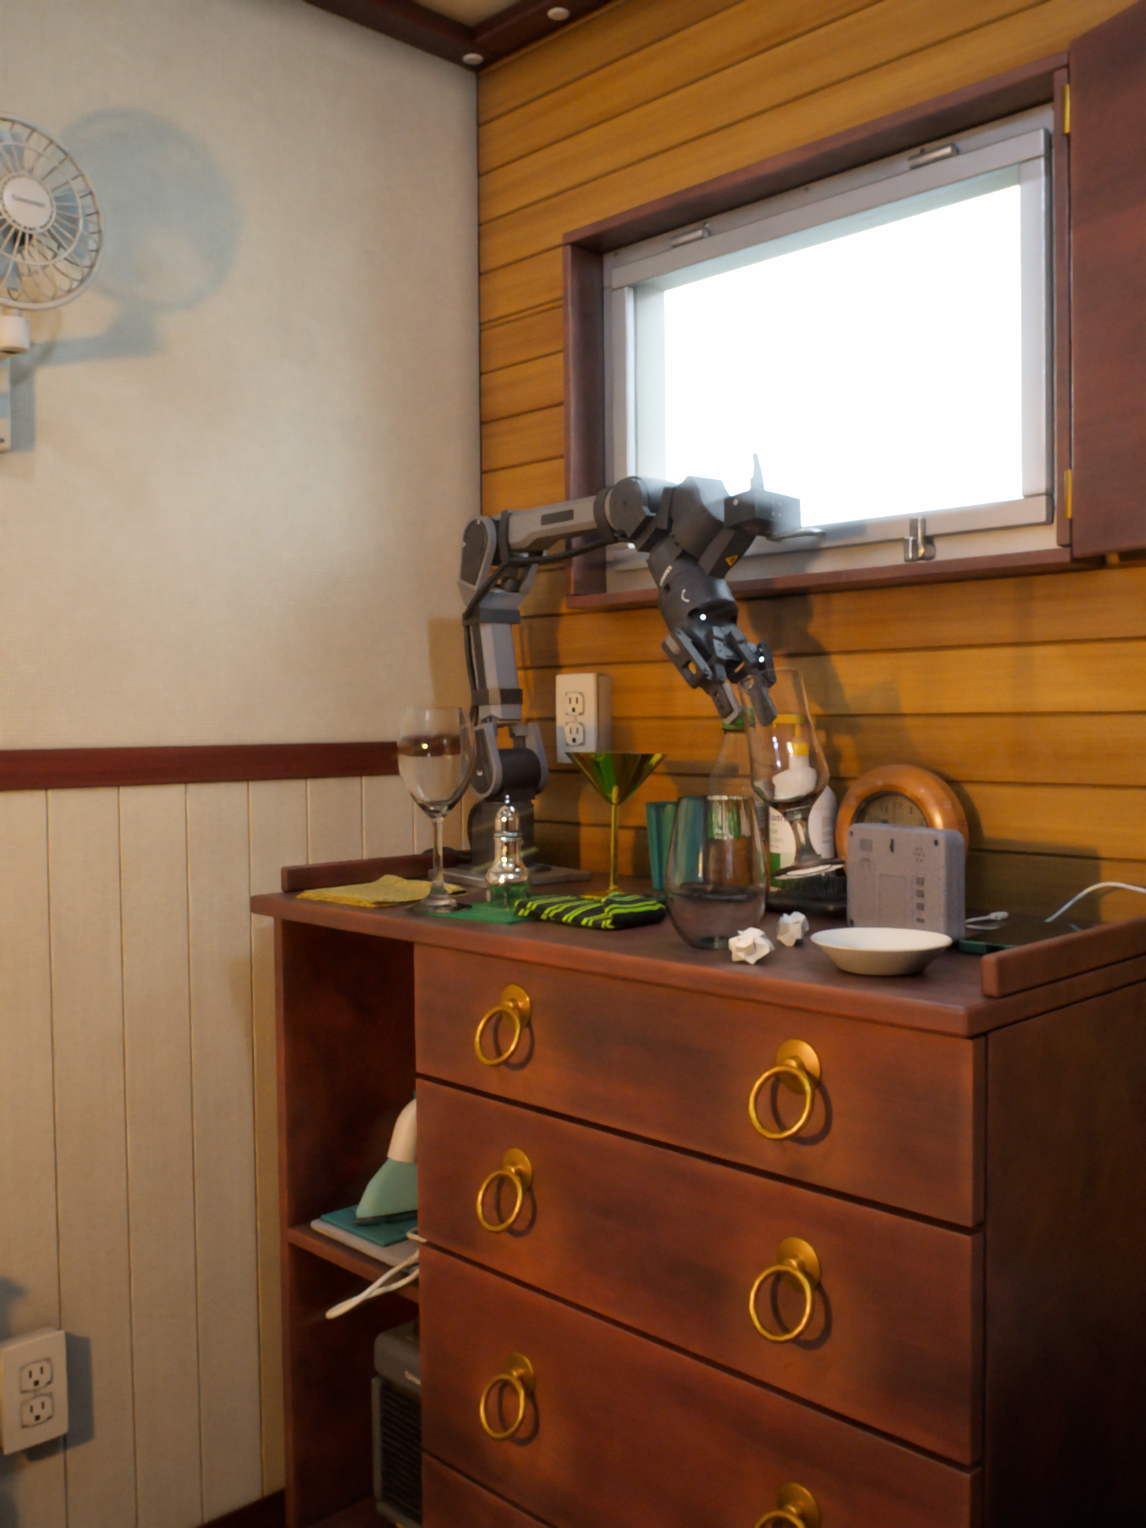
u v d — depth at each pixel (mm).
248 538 1697
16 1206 1506
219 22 1656
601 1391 1215
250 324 1694
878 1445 1008
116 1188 1588
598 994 1204
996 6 1372
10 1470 1503
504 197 1905
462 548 1715
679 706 1702
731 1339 1106
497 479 1932
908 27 1445
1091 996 1071
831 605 1537
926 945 1097
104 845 1573
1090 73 1211
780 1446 1073
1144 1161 1143
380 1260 1508
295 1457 1624
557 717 1811
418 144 1870
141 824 1604
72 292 1388
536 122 1855
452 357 1918
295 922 1615
